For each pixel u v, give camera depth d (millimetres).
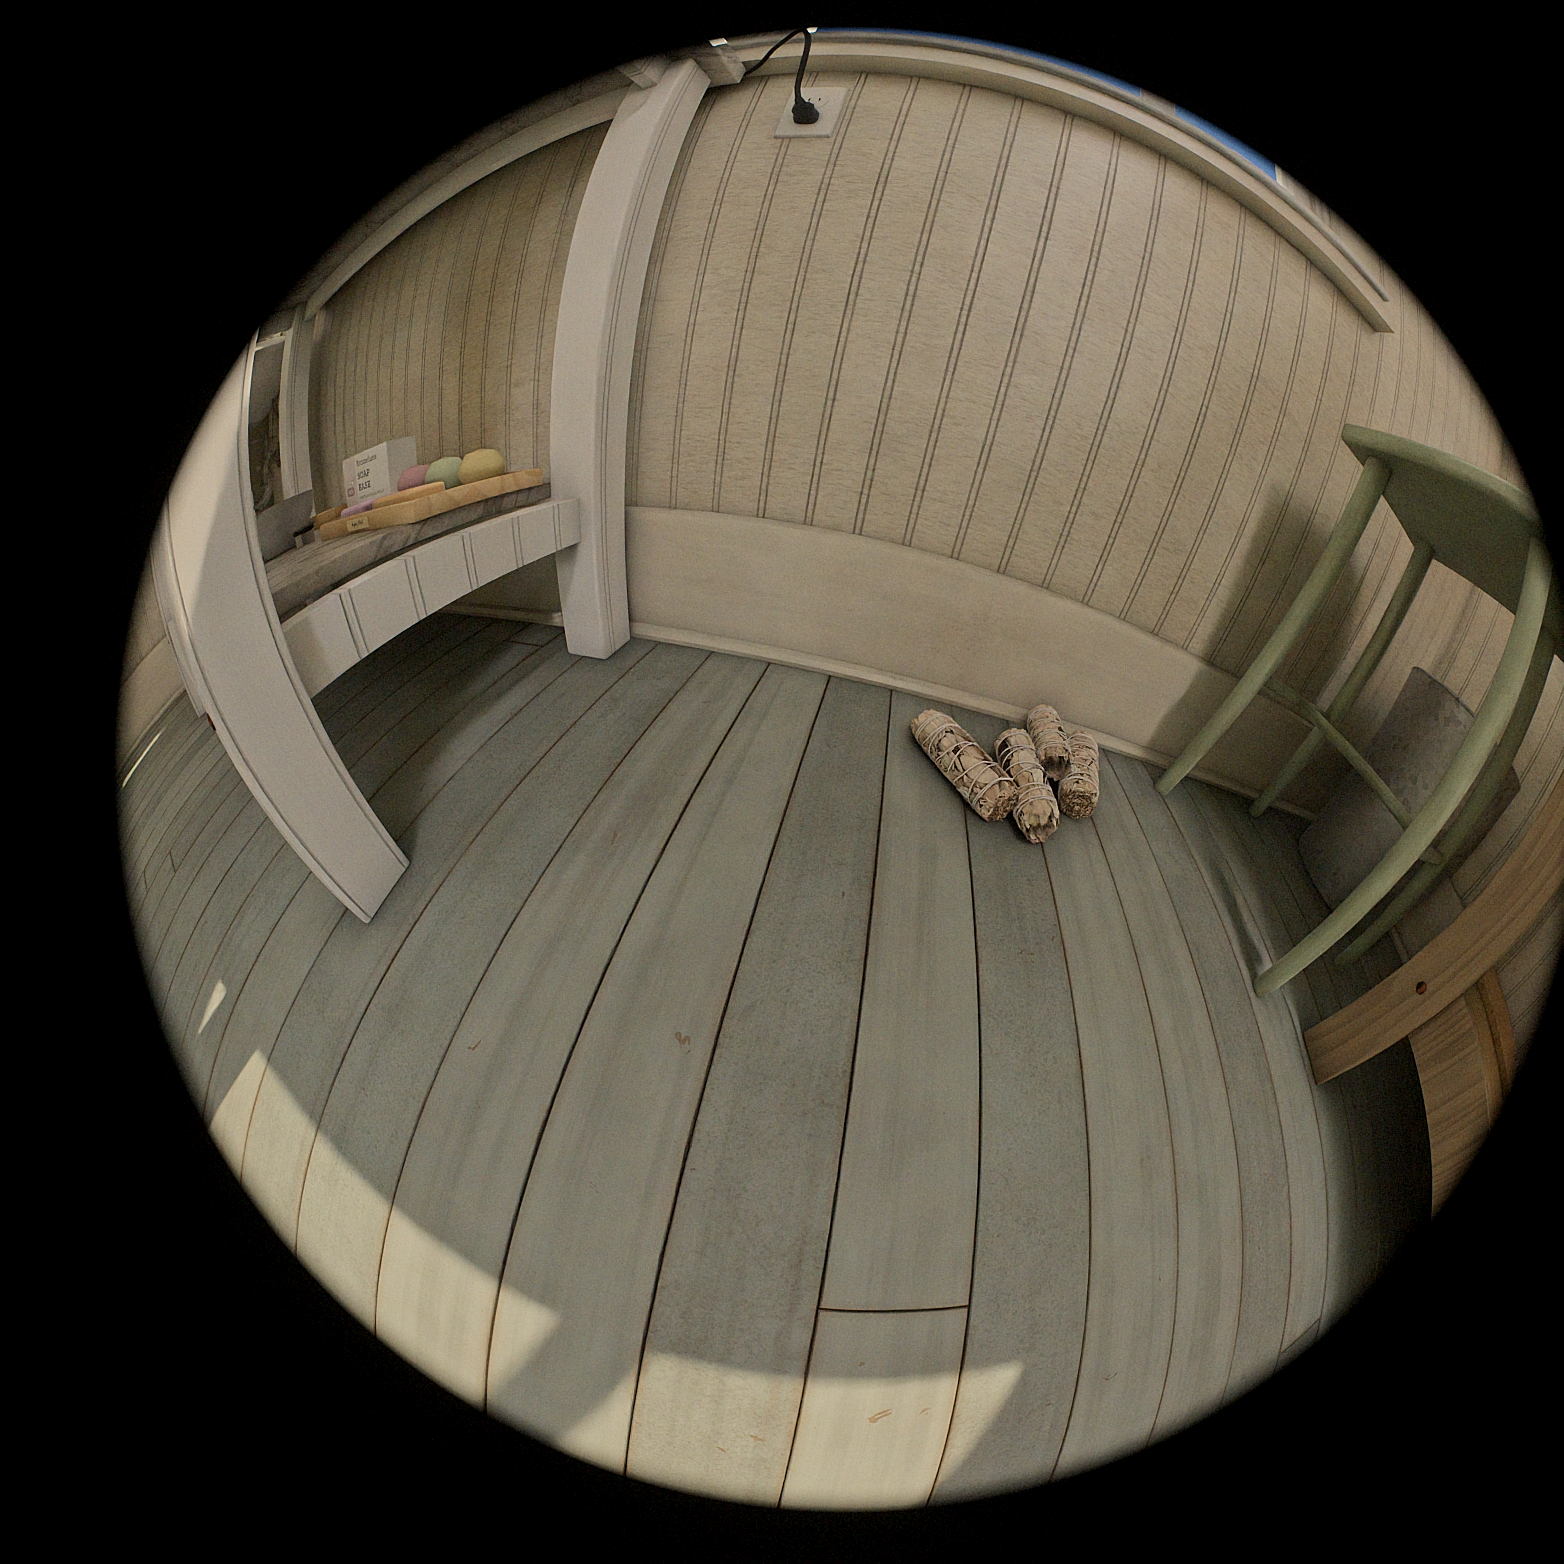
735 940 278
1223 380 248
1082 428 350
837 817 386
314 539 202
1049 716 516
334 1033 114
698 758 407
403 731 332
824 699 530
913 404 369
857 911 316
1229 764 585
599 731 406
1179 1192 152
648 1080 193
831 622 544
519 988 207
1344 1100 167
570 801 332
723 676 528
